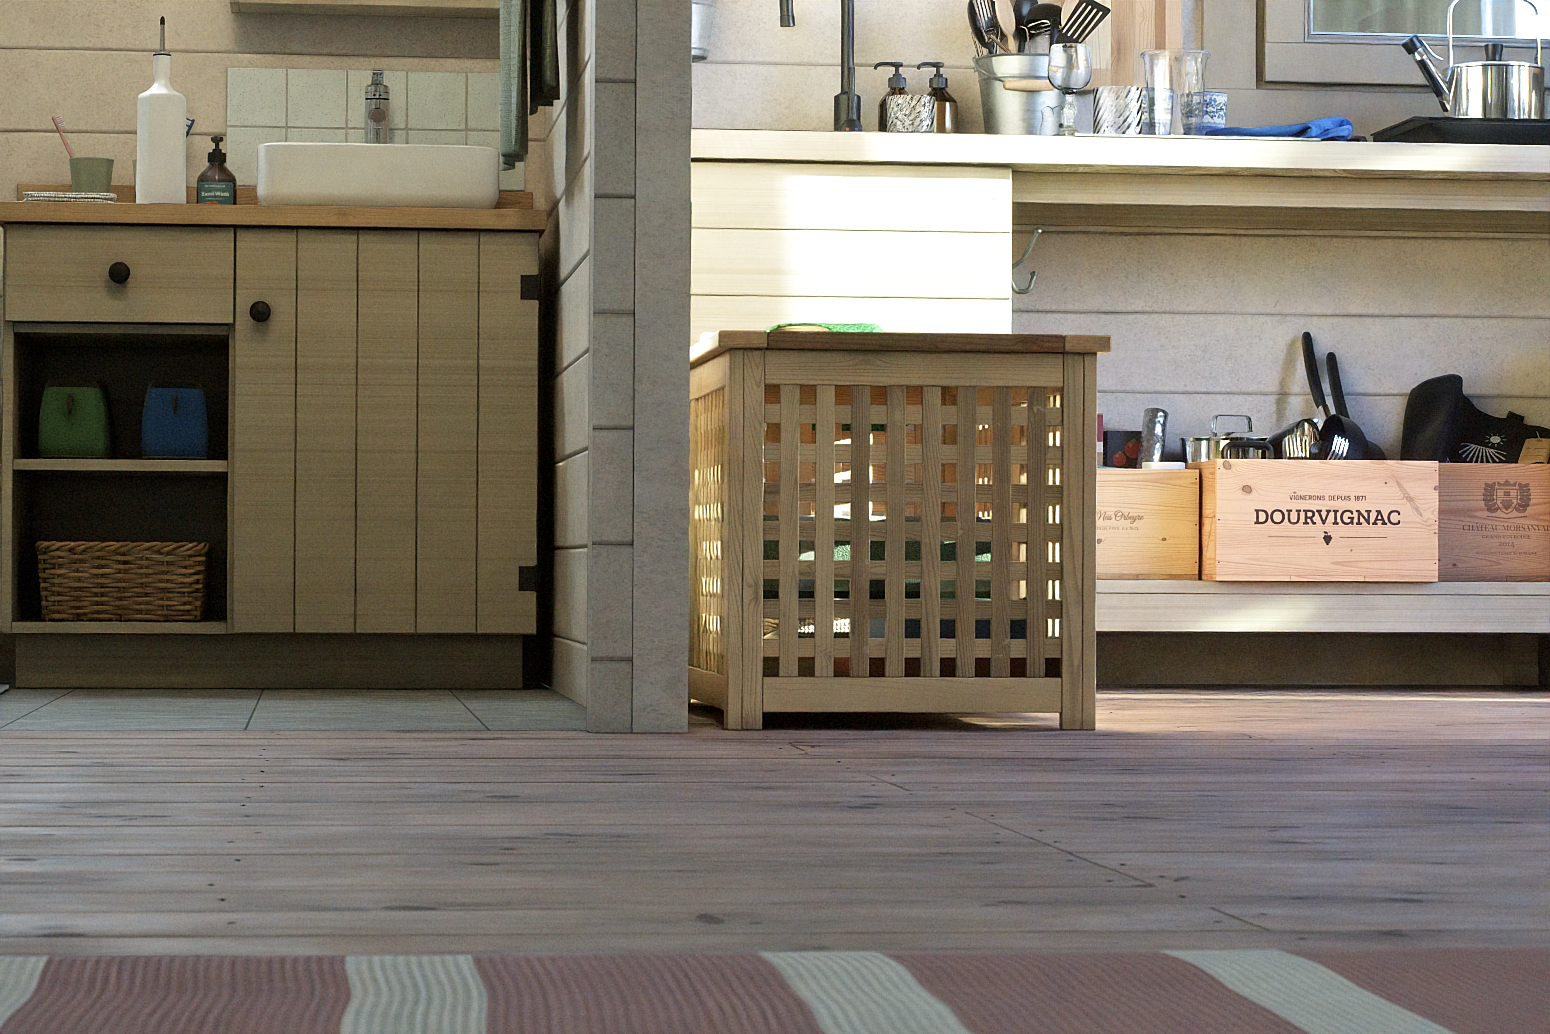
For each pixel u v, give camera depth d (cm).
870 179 619.7
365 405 622.4
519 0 574.6
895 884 249.9
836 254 618.9
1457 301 687.5
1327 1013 174.5
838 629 514.4
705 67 672.2
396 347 623.0
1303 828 306.3
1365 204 639.6
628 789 354.2
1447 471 649.8
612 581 472.0
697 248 616.3
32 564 656.8
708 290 616.5
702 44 656.3
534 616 625.2
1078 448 486.6
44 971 186.0
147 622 620.0
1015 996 180.6
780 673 482.2
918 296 620.4
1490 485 650.7
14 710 531.3
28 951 203.9
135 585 623.8
